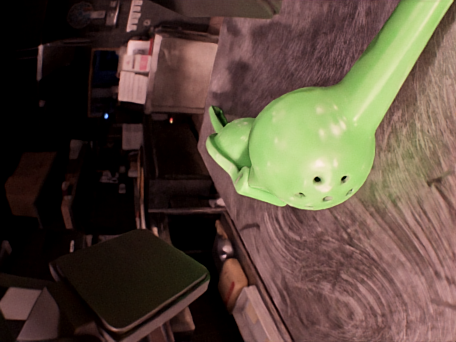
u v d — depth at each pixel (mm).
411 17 58
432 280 70
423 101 81
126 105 3777
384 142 106
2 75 1930
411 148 90
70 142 3724
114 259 63
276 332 1306
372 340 93
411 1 56
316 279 148
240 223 263
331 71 139
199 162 2875
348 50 123
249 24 242
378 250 105
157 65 1921
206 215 2511
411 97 87
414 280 80
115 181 3338
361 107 81
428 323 64
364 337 99
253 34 235
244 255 1853
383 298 95
